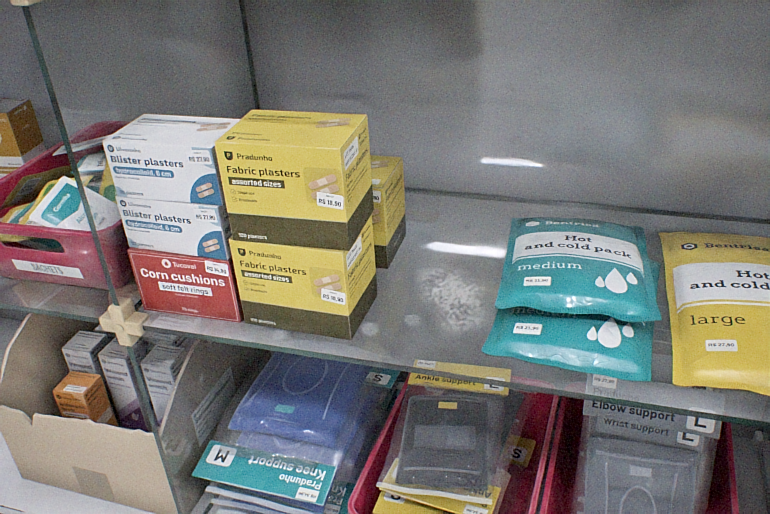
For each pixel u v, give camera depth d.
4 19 0.892
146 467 0.796
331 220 0.552
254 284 0.607
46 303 0.896
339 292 0.583
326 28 0.776
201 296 0.633
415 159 0.827
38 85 0.930
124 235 0.664
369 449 0.882
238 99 0.854
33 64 0.915
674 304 0.618
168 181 0.581
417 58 0.764
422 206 0.857
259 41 0.807
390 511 0.743
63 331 0.930
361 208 0.582
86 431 0.797
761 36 0.659
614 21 0.688
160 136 0.579
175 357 0.879
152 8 0.825
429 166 0.826
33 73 0.923
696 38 0.675
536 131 0.768
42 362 0.902
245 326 0.910
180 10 0.816
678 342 0.571
